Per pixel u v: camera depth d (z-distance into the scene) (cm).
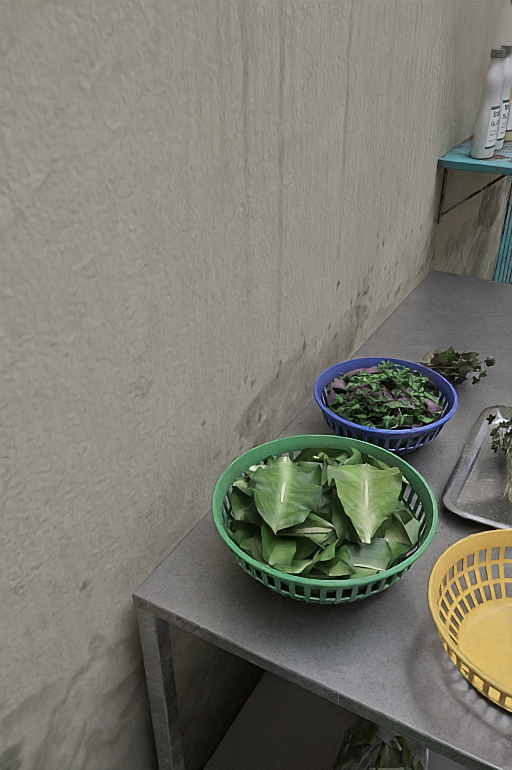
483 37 175.4
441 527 98.7
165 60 71.4
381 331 150.8
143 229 75.2
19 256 61.0
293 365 121.5
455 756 71.4
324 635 83.0
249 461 98.2
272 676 142.0
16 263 60.9
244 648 81.6
